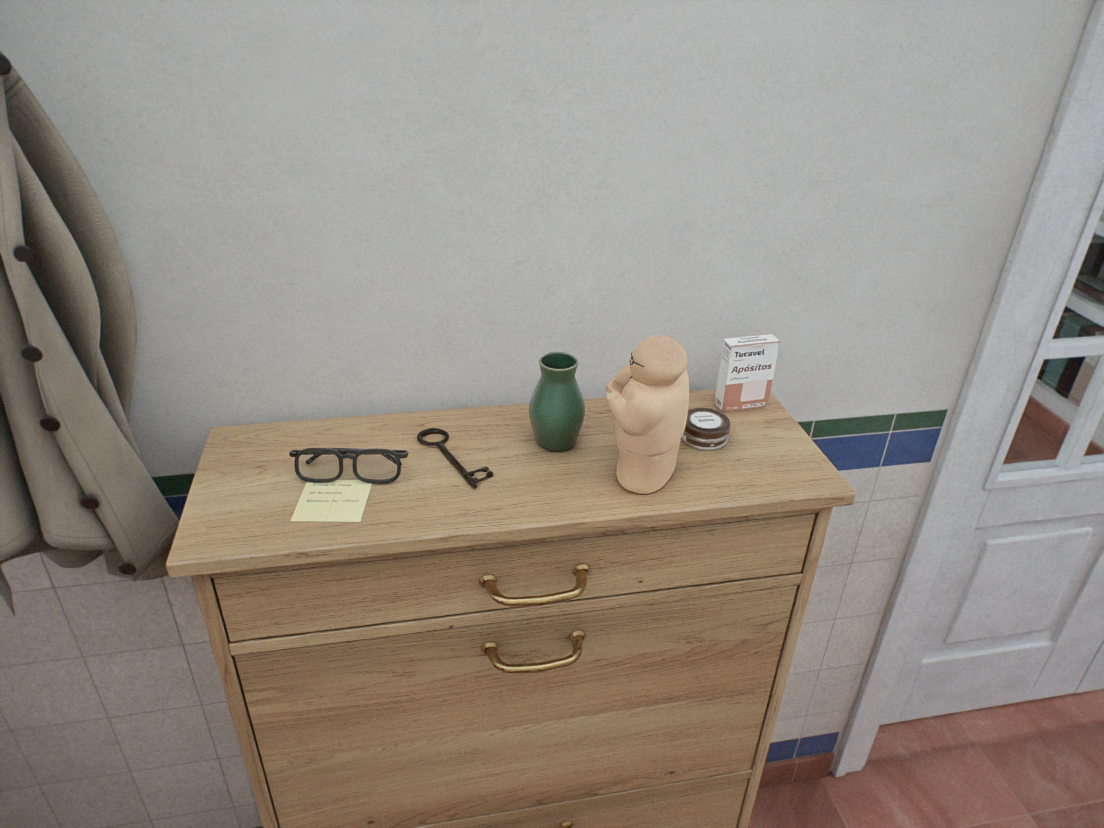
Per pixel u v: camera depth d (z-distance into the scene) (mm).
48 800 1328
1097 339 1390
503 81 881
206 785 1386
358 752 1022
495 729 1052
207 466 934
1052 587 1721
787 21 907
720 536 947
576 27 866
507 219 964
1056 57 993
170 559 798
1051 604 1753
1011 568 1658
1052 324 1324
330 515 863
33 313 762
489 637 959
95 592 1128
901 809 1695
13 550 843
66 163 792
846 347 1164
